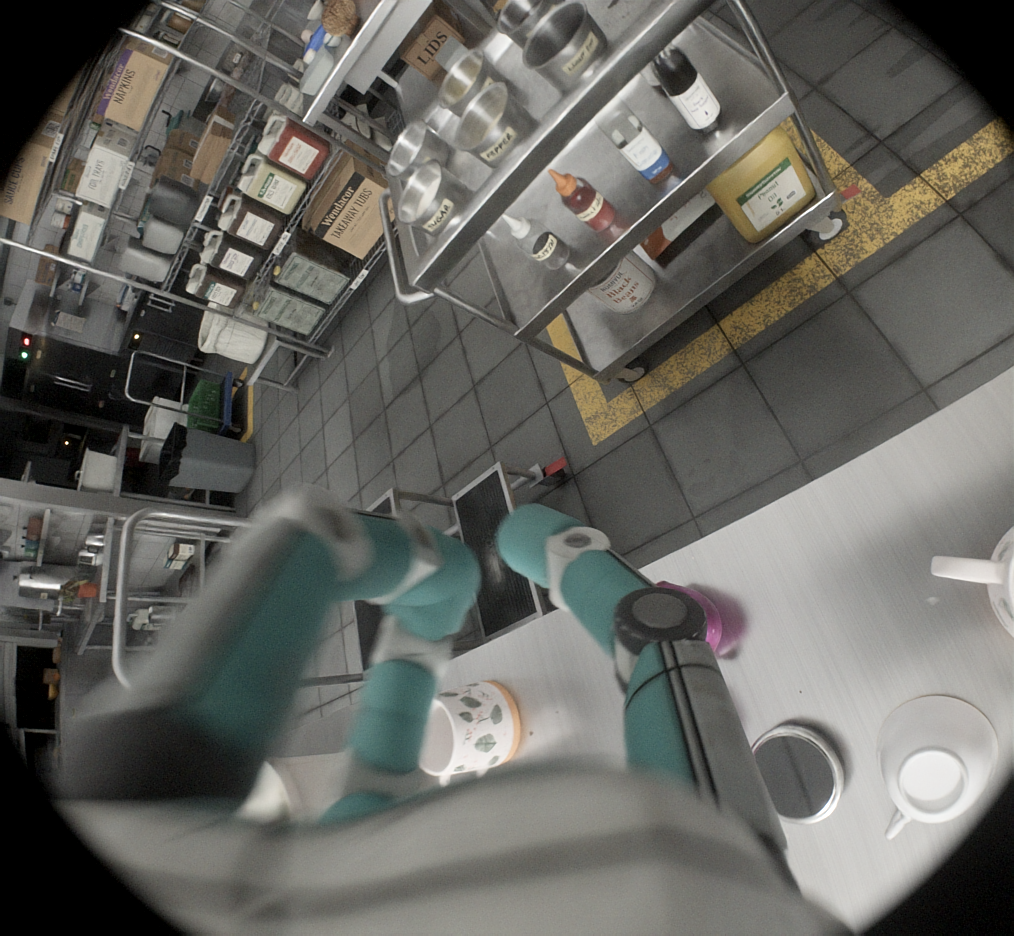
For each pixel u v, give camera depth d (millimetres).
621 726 498
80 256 2121
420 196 1010
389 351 2600
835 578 396
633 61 707
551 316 1143
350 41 1701
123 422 5887
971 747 267
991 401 341
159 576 4033
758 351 1286
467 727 535
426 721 116
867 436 1074
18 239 4254
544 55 829
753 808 59
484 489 1484
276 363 3777
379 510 1447
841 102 1229
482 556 1434
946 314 999
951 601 337
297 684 57
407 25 1769
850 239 1169
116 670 961
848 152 1200
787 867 54
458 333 2212
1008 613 261
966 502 343
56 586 3077
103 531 3177
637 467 1466
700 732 71
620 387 1563
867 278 1128
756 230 1119
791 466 1178
